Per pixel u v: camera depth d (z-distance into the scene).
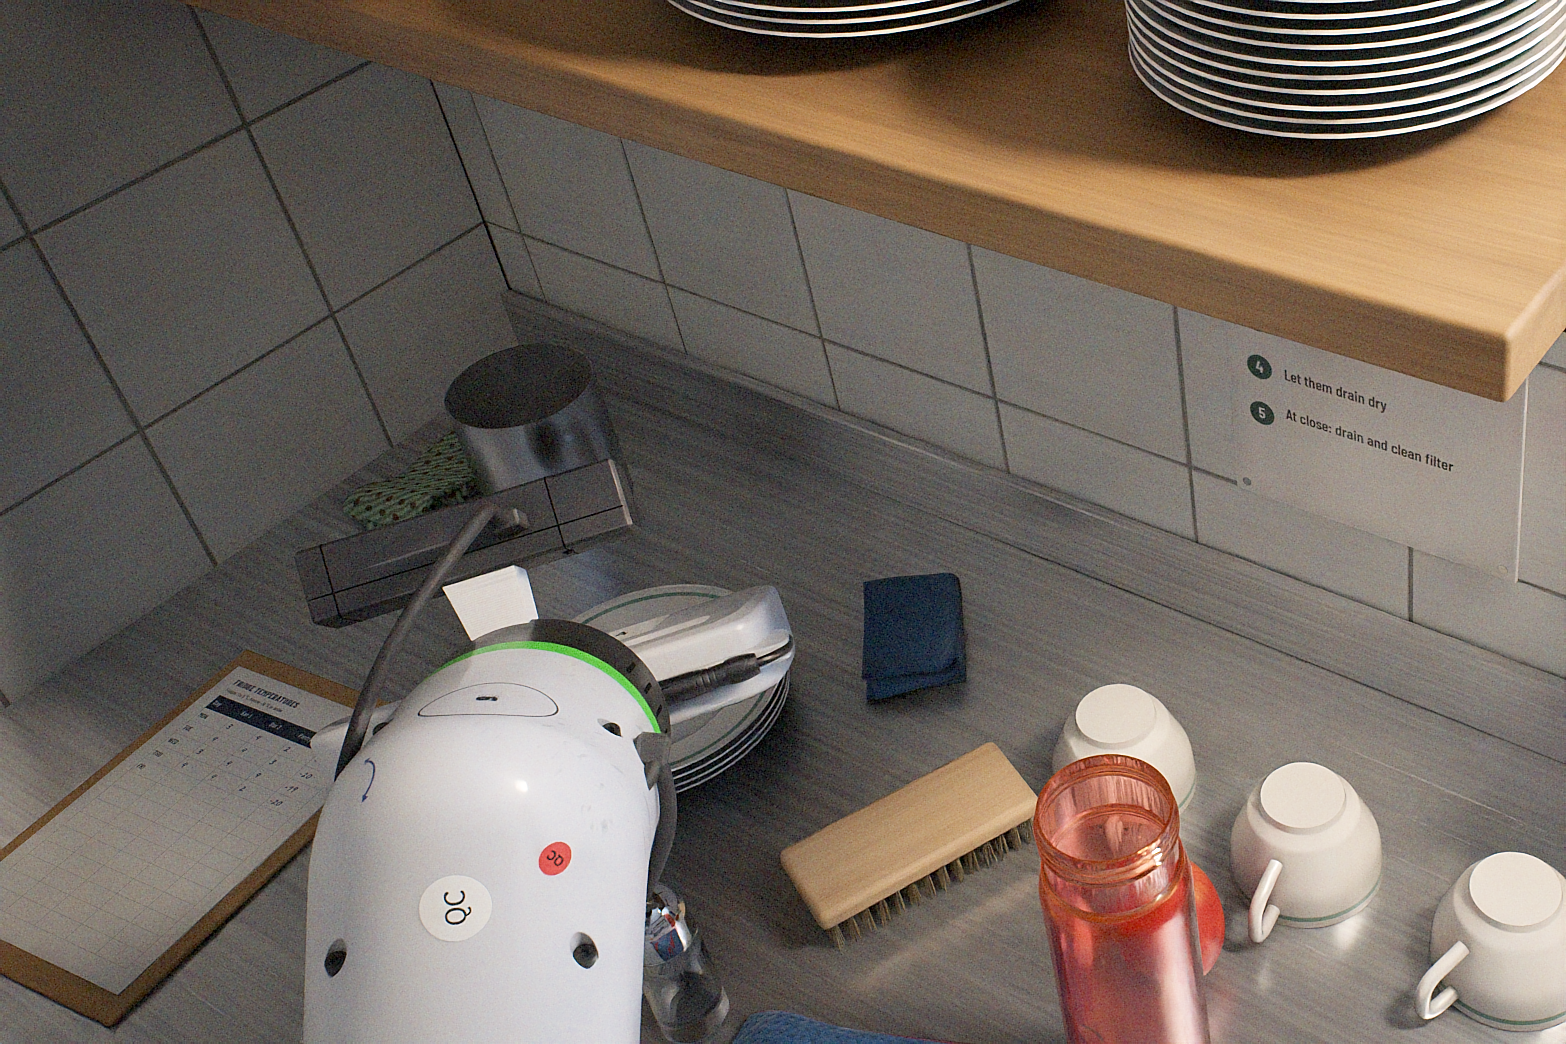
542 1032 0.592
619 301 1.412
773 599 0.838
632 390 1.454
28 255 1.180
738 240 1.279
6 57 1.137
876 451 1.311
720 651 0.794
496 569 0.740
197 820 1.149
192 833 1.142
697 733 1.129
